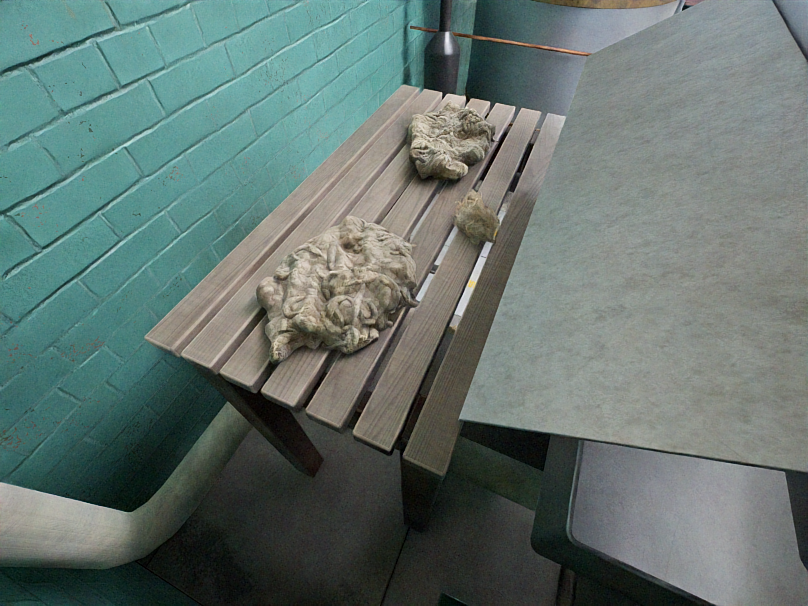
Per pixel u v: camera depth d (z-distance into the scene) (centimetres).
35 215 58.9
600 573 29.9
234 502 104.6
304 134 114.0
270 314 45.1
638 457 39.9
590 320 25.5
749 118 31.4
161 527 68.5
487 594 92.5
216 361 43.0
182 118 76.2
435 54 146.5
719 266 23.2
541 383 24.1
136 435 91.6
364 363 42.6
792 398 16.7
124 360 81.8
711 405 18.2
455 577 94.5
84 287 69.2
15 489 45.6
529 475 75.2
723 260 23.4
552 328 26.8
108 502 90.3
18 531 44.0
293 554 97.3
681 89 40.6
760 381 17.8
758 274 21.5
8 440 65.7
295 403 39.8
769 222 23.5
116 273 73.9
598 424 20.4
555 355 25.0
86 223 66.0
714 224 25.7
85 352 73.3
